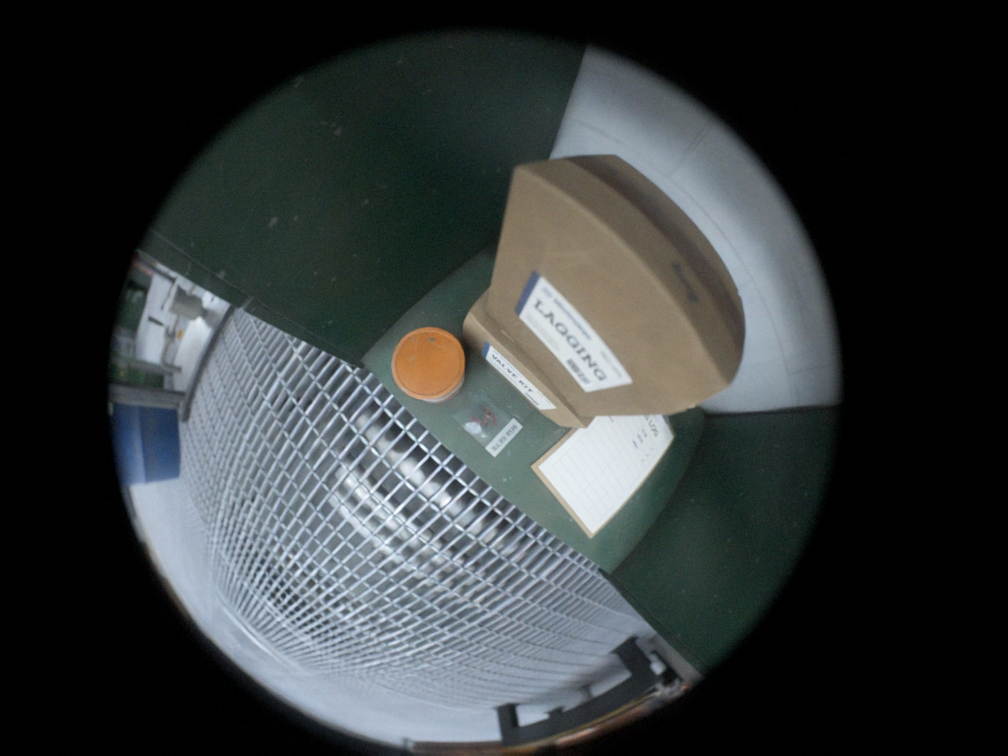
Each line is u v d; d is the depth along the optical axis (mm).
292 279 150
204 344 464
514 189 91
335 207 127
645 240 74
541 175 76
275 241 104
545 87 78
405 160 130
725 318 74
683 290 72
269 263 114
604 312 118
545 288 148
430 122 99
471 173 202
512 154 201
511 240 133
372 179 128
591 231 81
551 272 130
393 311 356
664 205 83
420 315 394
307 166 72
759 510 123
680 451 392
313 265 160
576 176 78
